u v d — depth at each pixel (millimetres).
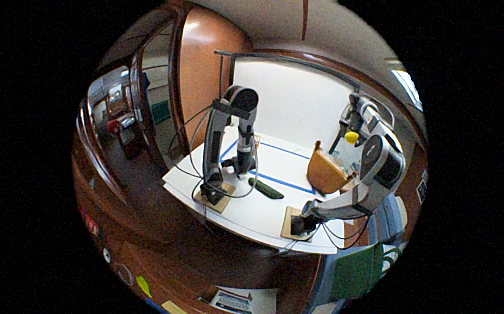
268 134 975
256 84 743
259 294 451
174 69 403
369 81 473
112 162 1271
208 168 330
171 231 868
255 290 509
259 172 615
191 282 307
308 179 607
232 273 661
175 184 473
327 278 244
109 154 1410
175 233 867
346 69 611
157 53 752
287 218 401
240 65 677
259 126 961
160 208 1040
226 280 586
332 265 310
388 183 78
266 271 701
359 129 262
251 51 1066
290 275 538
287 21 357
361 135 267
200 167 589
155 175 1413
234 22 476
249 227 377
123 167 1308
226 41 546
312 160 550
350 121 280
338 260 307
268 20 403
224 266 713
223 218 398
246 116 247
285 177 605
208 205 411
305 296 203
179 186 470
